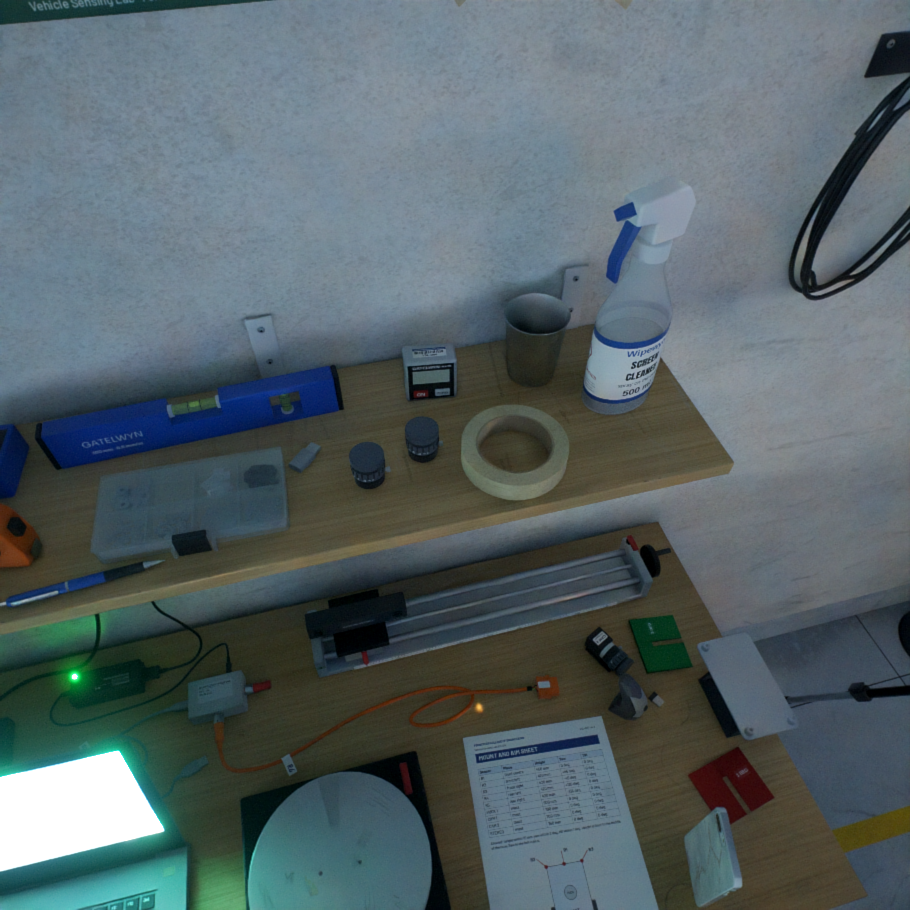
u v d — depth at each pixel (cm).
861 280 88.1
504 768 98.1
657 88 66.1
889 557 173.6
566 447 69.6
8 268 62.9
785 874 89.7
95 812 82.5
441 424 74.9
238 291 70.6
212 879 89.5
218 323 72.8
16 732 101.8
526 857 90.9
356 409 76.5
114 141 57.3
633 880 89.2
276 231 66.8
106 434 69.2
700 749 99.8
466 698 104.7
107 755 77.5
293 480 69.9
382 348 81.1
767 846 91.8
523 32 59.2
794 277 90.1
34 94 53.5
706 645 101.5
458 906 87.5
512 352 75.7
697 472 70.8
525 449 72.5
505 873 89.7
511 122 64.8
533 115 64.9
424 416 75.7
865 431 124.2
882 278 94.7
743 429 113.6
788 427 116.6
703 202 77.4
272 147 60.9
